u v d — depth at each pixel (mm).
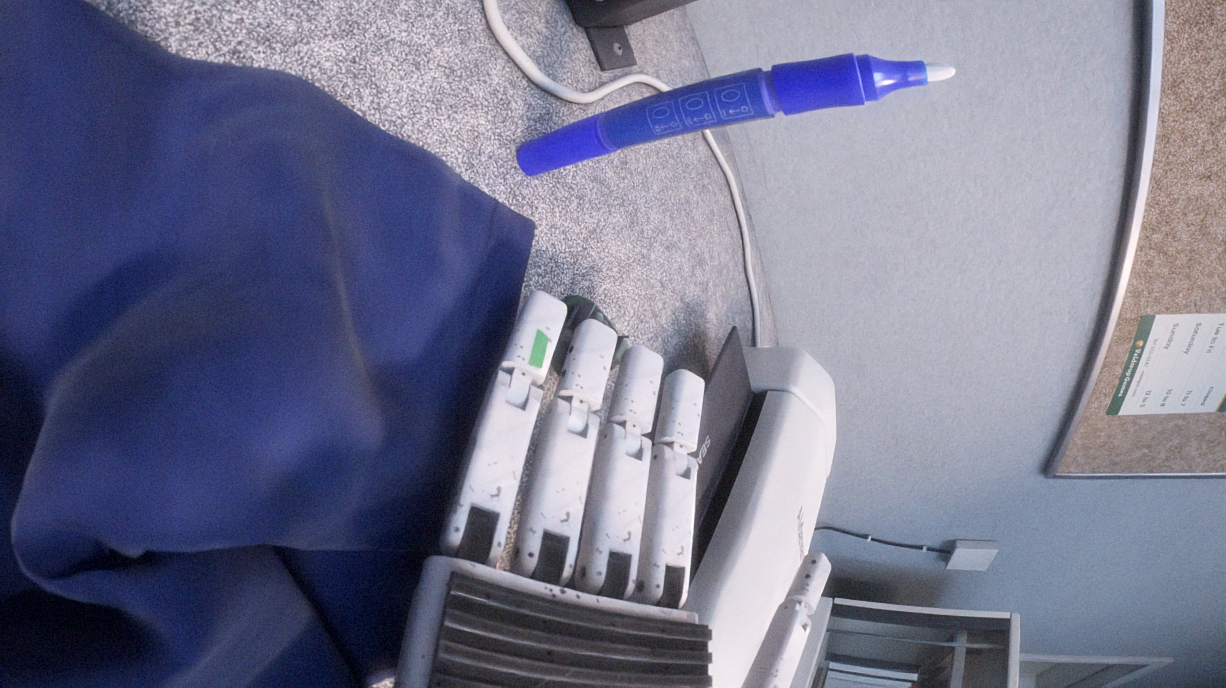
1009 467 440
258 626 56
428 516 119
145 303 54
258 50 71
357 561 103
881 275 399
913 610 569
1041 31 181
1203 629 338
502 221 156
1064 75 190
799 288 458
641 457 135
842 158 347
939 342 405
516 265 163
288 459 63
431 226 124
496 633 72
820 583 159
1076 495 397
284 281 67
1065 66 185
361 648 95
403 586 114
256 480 54
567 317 187
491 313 153
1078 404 327
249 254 66
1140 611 422
